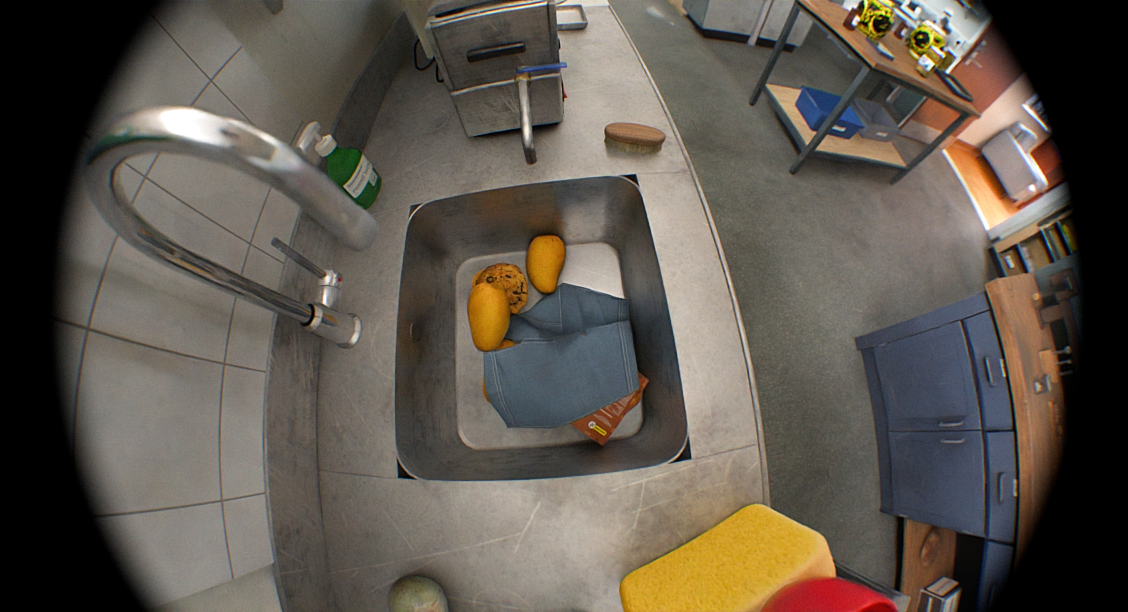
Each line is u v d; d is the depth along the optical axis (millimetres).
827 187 1469
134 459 92
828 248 1343
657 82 1778
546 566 280
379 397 346
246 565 165
